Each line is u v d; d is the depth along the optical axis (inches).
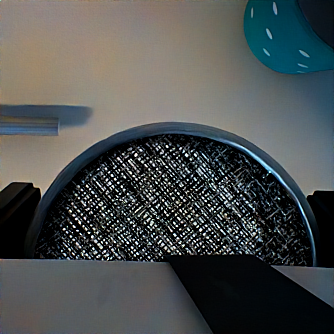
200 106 11.85
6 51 11.22
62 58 11.39
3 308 2.34
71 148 11.48
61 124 11.43
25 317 2.24
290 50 9.89
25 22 11.25
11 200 5.04
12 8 11.20
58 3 11.33
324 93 12.26
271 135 12.11
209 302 2.23
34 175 11.39
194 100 11.83
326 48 8.52
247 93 12.00
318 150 12.29
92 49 11.47
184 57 11.76
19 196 5.31
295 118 12.18
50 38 11.34
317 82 12.22
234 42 11.91
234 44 11.91
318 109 12.25
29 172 11.38
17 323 2.18
